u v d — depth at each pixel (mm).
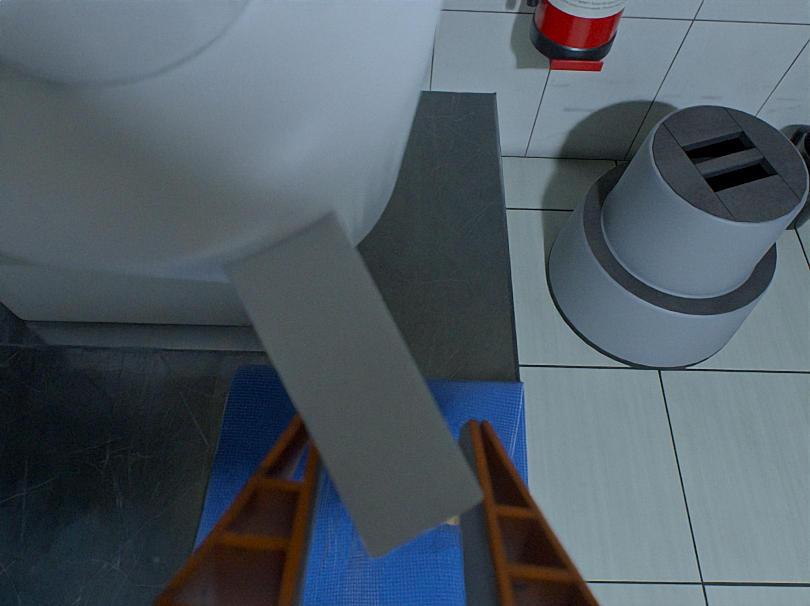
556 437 1180
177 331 326
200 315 315
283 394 303
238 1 71
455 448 93
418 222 372
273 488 93
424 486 91
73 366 318
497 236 369
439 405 300
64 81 70
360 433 93
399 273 353
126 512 284
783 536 1105
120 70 70
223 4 71
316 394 93
